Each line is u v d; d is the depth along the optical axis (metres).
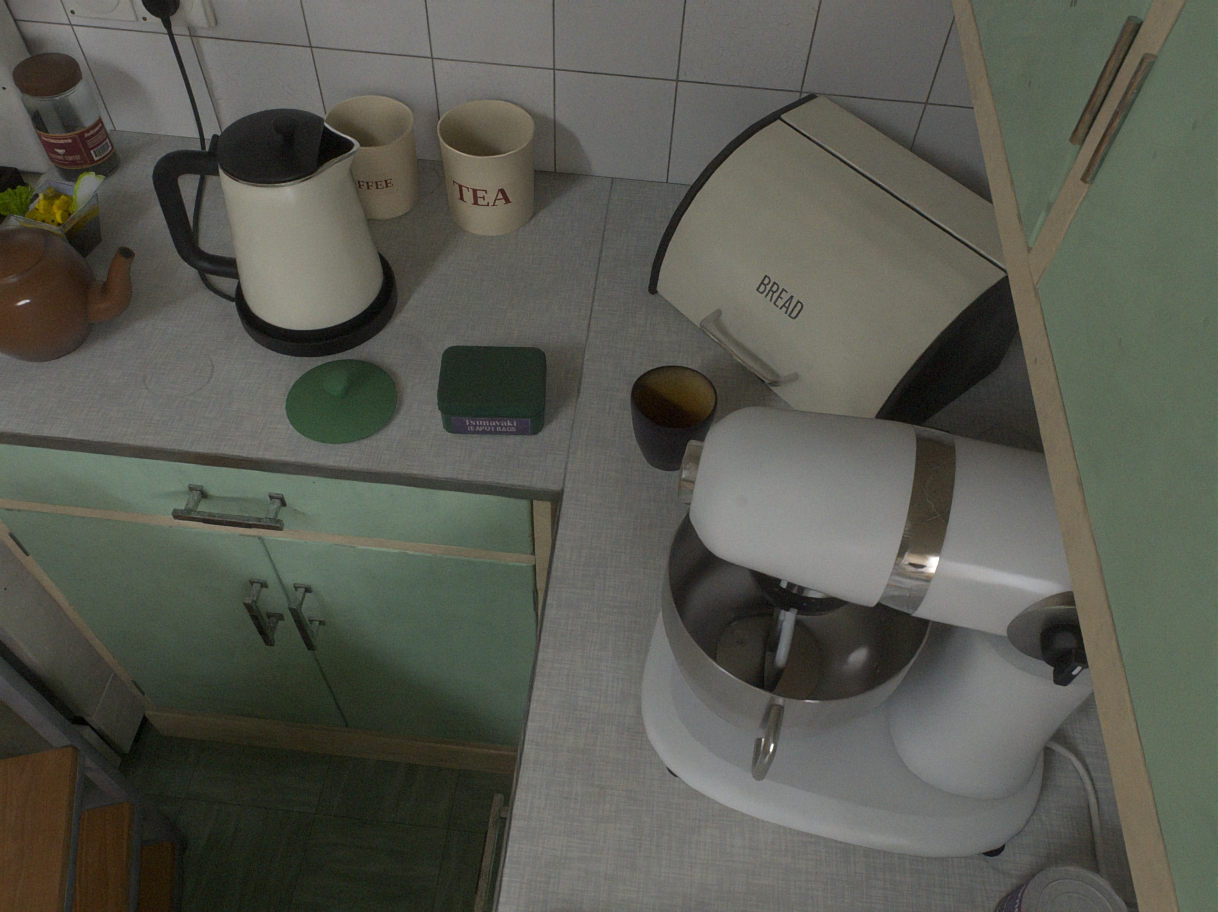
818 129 1.094
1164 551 0.293
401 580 1.222
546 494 1.010
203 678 1.538
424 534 1.126
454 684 1.459
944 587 0.600
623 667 0.892
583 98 1.224
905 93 1.175
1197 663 0.270
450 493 1.054
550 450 1.037
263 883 1.613
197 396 1.062
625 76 1.194
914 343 0.962
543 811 0.813
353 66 1.221
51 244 1.035
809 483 0.604
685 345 1.135
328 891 1.610
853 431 0.621
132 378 1.074
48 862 1.173
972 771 0.781
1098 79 0.365
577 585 0.941
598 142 1.273
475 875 1.633
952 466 0.600
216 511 1.131
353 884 1.618
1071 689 0.670
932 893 0.786
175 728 1.719
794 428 0.624
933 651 0.801
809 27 1.123
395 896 1.609
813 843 0.805
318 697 1.553
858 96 1.184
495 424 1.030
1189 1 0.312
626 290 1.186
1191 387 0.288
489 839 0.879
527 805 0.815
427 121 1.273
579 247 1.229
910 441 0.614
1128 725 0.305
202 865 1.626
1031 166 0.434
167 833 1.566
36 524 1.202
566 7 1.133
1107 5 0.373
